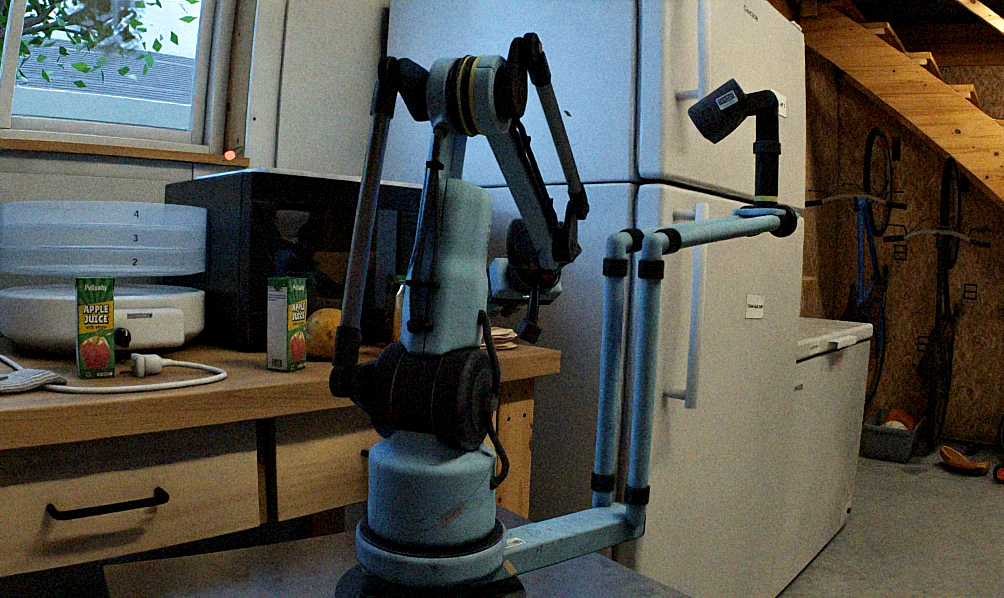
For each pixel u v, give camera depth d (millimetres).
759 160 790
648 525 1194
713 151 1277
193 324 985
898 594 2042
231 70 1473
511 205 1362
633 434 616
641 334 608
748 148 1400
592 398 1245
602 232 1224
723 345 1362
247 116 1419
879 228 4046
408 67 562
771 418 1609
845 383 2368
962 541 2425
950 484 3164
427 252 544
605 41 1206
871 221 3871
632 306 1201
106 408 651
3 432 567
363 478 949
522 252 779
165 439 733
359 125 1617
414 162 1548
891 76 3389
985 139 3065
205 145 1480
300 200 1057
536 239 755
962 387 3963
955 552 2327
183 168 1317
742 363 1443
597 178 1228
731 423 1426
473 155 1427
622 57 1184
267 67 1435
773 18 1495
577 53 1248
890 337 4298
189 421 723
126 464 698
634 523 617
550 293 983
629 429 1195
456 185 548
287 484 858
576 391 1268
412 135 1551
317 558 701
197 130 1474
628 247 645
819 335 2098
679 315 1213
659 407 1184
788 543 2046
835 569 2290
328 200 1095
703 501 1358
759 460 1575
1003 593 1930
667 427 1212
